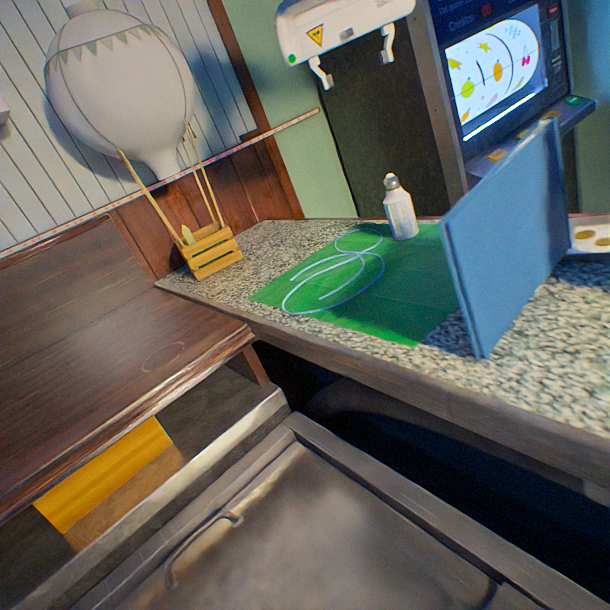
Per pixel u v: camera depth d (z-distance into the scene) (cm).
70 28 84.5
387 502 65.0
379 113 130.7
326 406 83.2
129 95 85.6
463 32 115.7
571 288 52.9
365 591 55.3
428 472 81.5
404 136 128.5
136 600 66.3
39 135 103.0
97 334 103.5
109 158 112.2
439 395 46.4
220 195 131.4
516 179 46.6
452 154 120.0
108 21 84.7
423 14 105.6
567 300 51.3
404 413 61.4
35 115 102.1
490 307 46.6
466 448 67.1
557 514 59.5
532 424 38.7
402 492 62.4
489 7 120.3
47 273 106.3
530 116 139.4
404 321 59.6
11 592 66.1
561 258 58.4
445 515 57.4
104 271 113.7
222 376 97.4
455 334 53.2
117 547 71.8
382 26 64.8
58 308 108.8
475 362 47.8
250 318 79.0
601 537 55.5
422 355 52.0
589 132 159.5
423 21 106.6
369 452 98.2
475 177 120.9
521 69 136.1
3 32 96.8
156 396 70.7
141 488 75.0
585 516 55.5
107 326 106.0
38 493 62.3
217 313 88.1
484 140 127.4
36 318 106.5
